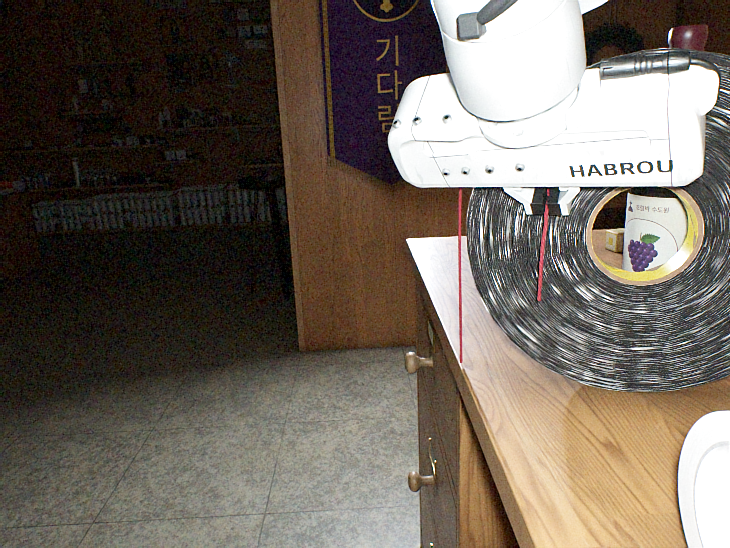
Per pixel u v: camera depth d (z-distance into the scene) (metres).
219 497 1.541
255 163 5.182
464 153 0.386
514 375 0.515
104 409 2.047
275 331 2.725
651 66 0.299
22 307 3.265
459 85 0.319
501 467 0.387
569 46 0.289
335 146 2.196
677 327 0.451
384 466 1.644
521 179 0.390
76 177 5.353
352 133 2.186
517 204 0.458
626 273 0.466
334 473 1.622
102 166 5.497
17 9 5.095
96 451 1.785
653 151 0.332
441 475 0.843
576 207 0.445
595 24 2.915
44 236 5.384
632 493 0.353
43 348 2.641
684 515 0.290
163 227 5.386
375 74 2.141
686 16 2.855
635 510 0.338
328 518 1.442
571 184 0.379
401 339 2.475
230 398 2.087
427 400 0.988
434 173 0.414
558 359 0.483
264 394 2.106
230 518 1.457
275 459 1.701
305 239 2.340
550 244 0.458
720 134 0.409
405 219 2.328
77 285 3.669
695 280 0.438
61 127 5.386
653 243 0.530
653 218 0.525
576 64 0.301
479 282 0.482
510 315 0.483
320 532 1.394
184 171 5.531
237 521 1.445
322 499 1.514
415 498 1.502
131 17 5.139
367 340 2.472
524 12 0.264
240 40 5.218
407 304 2.431
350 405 1.998
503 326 0.487
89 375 2.333
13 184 3.912
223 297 3.285
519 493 0.357
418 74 2.130
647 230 0.531
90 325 2.919
